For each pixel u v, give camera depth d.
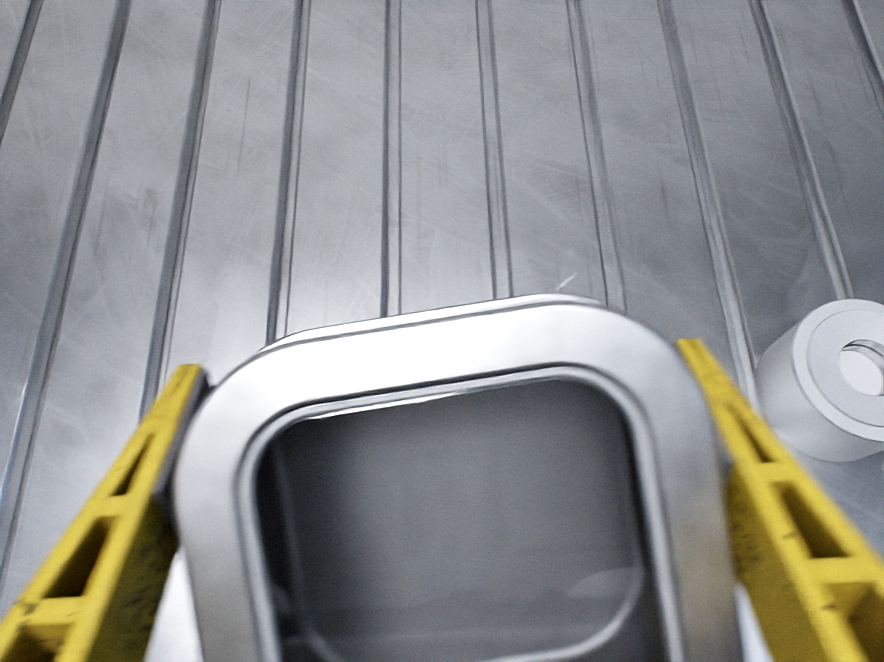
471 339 0.095
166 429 0.106
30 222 0.377
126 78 0.419
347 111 0.406
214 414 0.095
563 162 0.390
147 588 0.094
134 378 0.340
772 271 0.360
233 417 0.095
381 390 0.096
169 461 0.101
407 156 0.393
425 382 0.095
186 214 0.393
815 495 0.091
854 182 0.382
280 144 0.397
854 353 0.310
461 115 0.404
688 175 0.385
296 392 0.095
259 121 0.404
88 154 0.403
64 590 0.087
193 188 0.386
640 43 0.426
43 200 0.383
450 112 0.405
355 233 0.372
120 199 0.383
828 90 0.409
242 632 0.096
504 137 0.397
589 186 0.383
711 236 0.383
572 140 0.396
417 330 0.095
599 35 0.429
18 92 0.415
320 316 0.352
